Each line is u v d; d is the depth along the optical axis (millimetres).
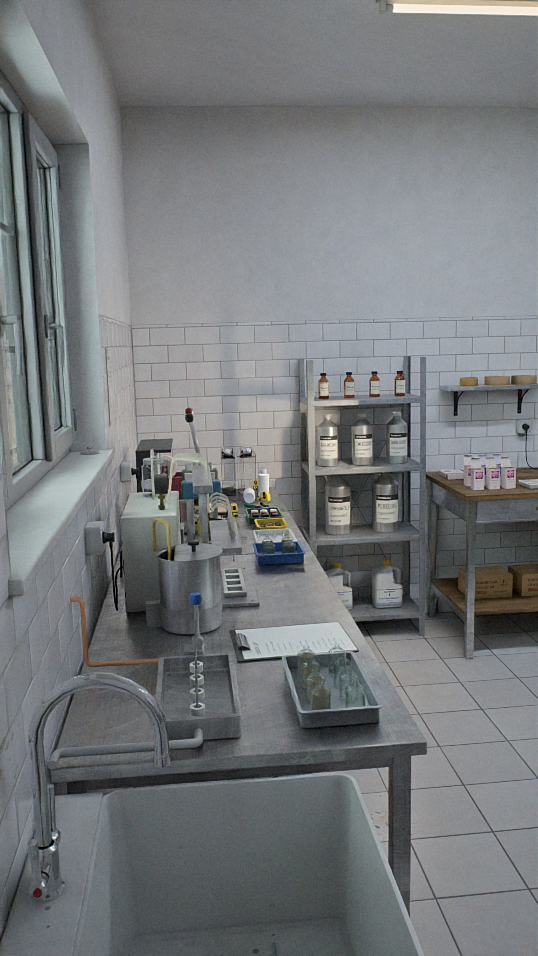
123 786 1579
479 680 3962
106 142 3394
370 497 4788
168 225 4421
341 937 1538
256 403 4631
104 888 1375
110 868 1461
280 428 4668
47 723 1577
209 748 1590
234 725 1621
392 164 4489
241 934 1553
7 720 1256
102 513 2693
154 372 4543
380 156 4475
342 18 3192
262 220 4467
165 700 1783
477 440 4798
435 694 3819
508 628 4653
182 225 4429
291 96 4209
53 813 1289
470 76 3948
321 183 4467
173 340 4525
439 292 4631
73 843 1357
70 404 2761
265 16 3153
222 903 1558
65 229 2761
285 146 4416
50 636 1658
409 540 4481
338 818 1563
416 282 4609
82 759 1559
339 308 4589
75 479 2267
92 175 2802
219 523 2738
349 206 4502
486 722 3525
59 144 2715
